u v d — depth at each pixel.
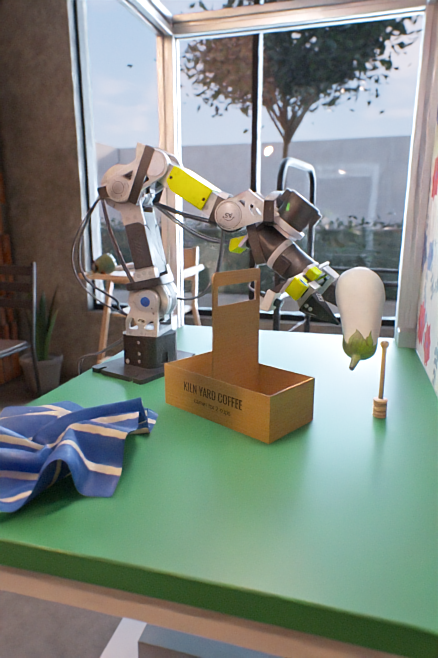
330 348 1.036
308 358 0.962
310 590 0.366
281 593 0.362
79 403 0.728
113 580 0.399
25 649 1.195
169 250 1.194
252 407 0.607
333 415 0.685
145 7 0.943
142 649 0.793
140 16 0.981
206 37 1.089
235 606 0.372
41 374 2.785
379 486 0.505
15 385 3.032
